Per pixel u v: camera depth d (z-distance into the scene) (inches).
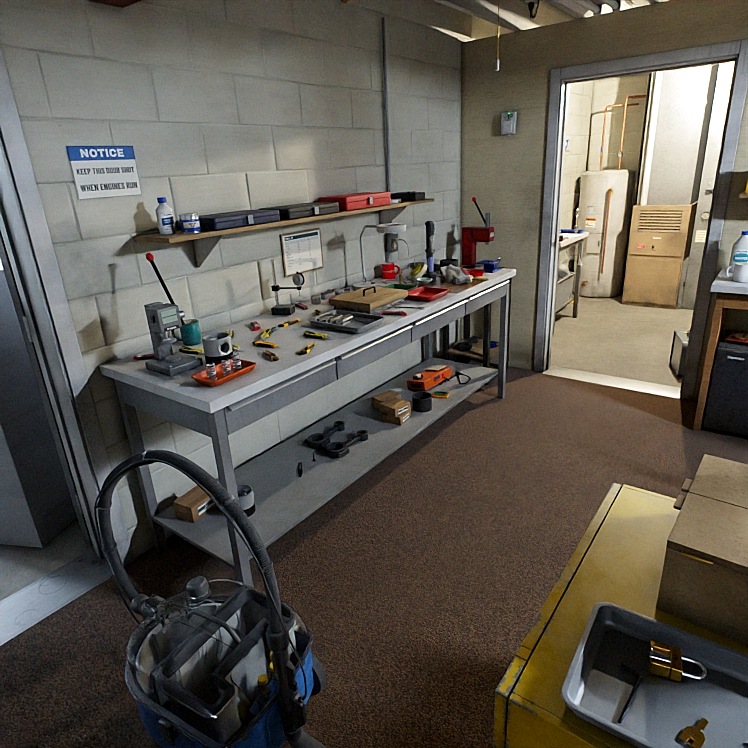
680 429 125.32
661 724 25.86
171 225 82.10
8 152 67.43
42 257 72.61
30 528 95.62
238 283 100.45
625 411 135.57
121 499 88.89
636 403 139.55
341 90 113.26
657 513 41.09
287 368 75.85
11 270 78.49
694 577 30.43
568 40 131.38
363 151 122.34
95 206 77.45
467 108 151.71
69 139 73.18
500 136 148.60
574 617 32.25
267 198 102.44
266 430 113.07
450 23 141.26
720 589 29.70
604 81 235.83
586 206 235.26
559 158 142.73
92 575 89.18
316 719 63.83
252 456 111.15
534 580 82.97
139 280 84.72
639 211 216.67
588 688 27.81
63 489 100.60
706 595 30.31
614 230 232.85
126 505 89.81
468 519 98.00
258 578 86.59
